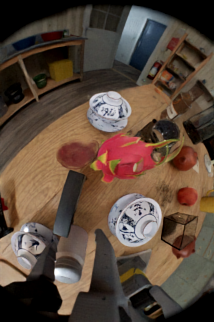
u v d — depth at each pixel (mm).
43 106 952
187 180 253
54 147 180
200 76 516
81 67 911
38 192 152
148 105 288
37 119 896
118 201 174
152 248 175
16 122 809
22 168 152
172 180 233
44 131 181
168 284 358
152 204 144
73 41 401
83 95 1132
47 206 151
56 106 995
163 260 169
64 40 324
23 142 799
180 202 195
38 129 876
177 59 562
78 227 146
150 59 875
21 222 124
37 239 91
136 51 1371
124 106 165
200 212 248
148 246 174
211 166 358
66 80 1010
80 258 76
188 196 174
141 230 108
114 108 155
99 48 866
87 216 166
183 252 133
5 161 688
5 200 122
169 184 227
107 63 1372
